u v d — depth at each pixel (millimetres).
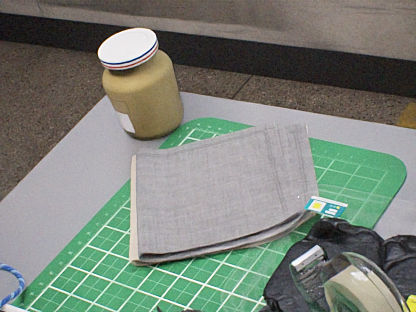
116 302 755
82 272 792
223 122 907
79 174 905
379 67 2095
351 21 2058
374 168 802
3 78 2627
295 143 848
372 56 2086
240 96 2271
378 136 838
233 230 772
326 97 2182
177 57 2435
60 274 797
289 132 862
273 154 837
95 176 896
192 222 793
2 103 2523
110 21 2490
